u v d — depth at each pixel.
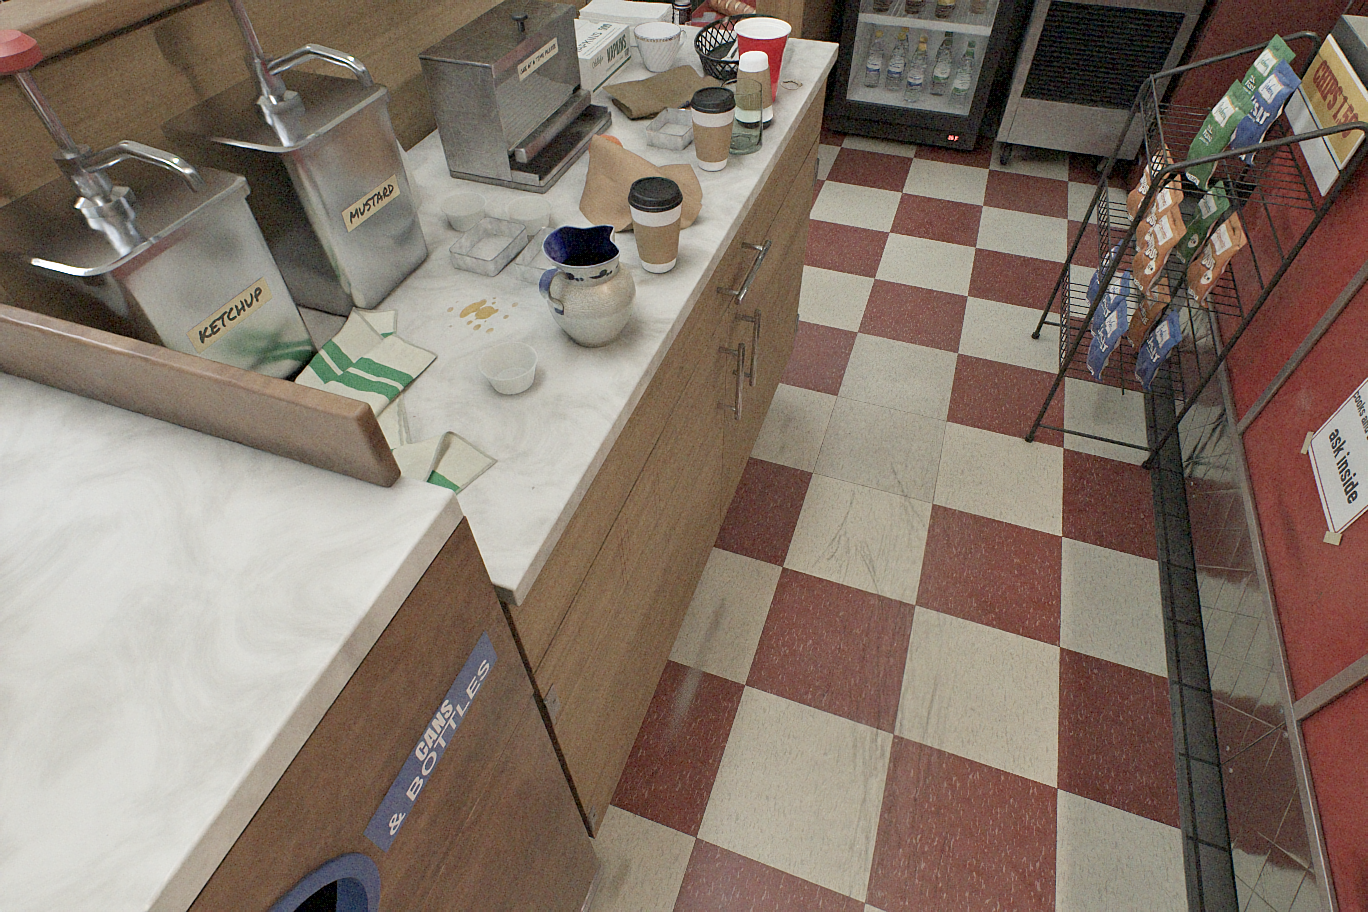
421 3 1.126
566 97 1.180
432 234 1.005
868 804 1.351
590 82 1.286
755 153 1.158
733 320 1.248
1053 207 2.772
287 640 0.419
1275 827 1.122
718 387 1.265
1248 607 1.346
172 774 0.370
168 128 0.745
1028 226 2.683
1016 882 1.264
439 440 0.721
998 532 1.761
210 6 0.820
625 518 0.934
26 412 0.546
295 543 0.464
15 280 0.625
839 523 1.783
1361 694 1.021
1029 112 2.749
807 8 2.464
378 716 0.472
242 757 0.375
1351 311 1.270
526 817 0.806
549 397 0.785
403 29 1.104
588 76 1.279
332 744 0.433
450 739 0.578
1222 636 1.408
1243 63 2.408
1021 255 2.556
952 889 1.258
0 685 0.402
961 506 1.815
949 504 1.820
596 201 1.019
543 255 0.968
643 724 1.454
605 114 1.207
